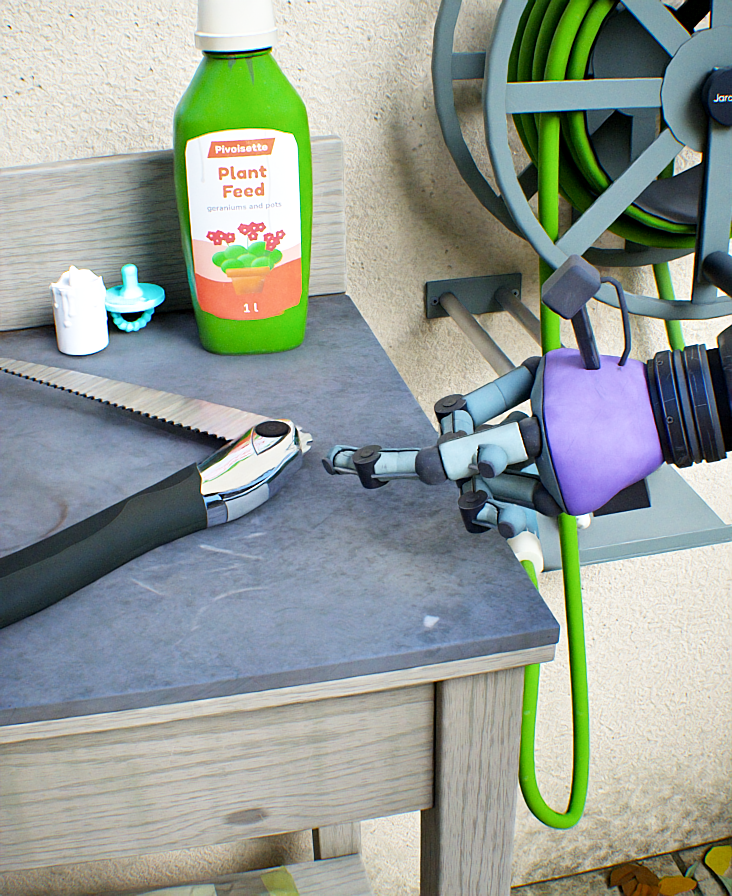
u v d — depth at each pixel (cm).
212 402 85.6
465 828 69.4
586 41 87.2
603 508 66.0
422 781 68.3
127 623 62.8
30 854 64.4
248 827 66.9
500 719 66.2
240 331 91.3
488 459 60.0
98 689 58.0
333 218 100.3
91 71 98.4
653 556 134.7
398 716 65.7
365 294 113.2
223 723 63.2
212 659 60.1
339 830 126.6
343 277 102.8
